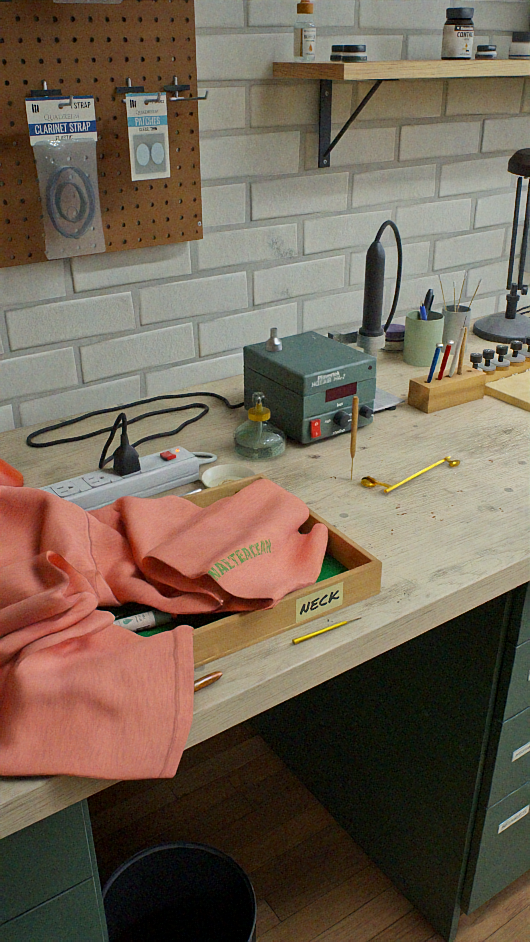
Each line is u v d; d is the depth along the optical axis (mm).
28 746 693
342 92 1418
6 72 1076
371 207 1555
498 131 1660
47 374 1311
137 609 868
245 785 1740
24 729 696
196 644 785
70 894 790
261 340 1528
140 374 1412
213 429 1296
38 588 769
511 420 1321
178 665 753
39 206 1169
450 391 1354
